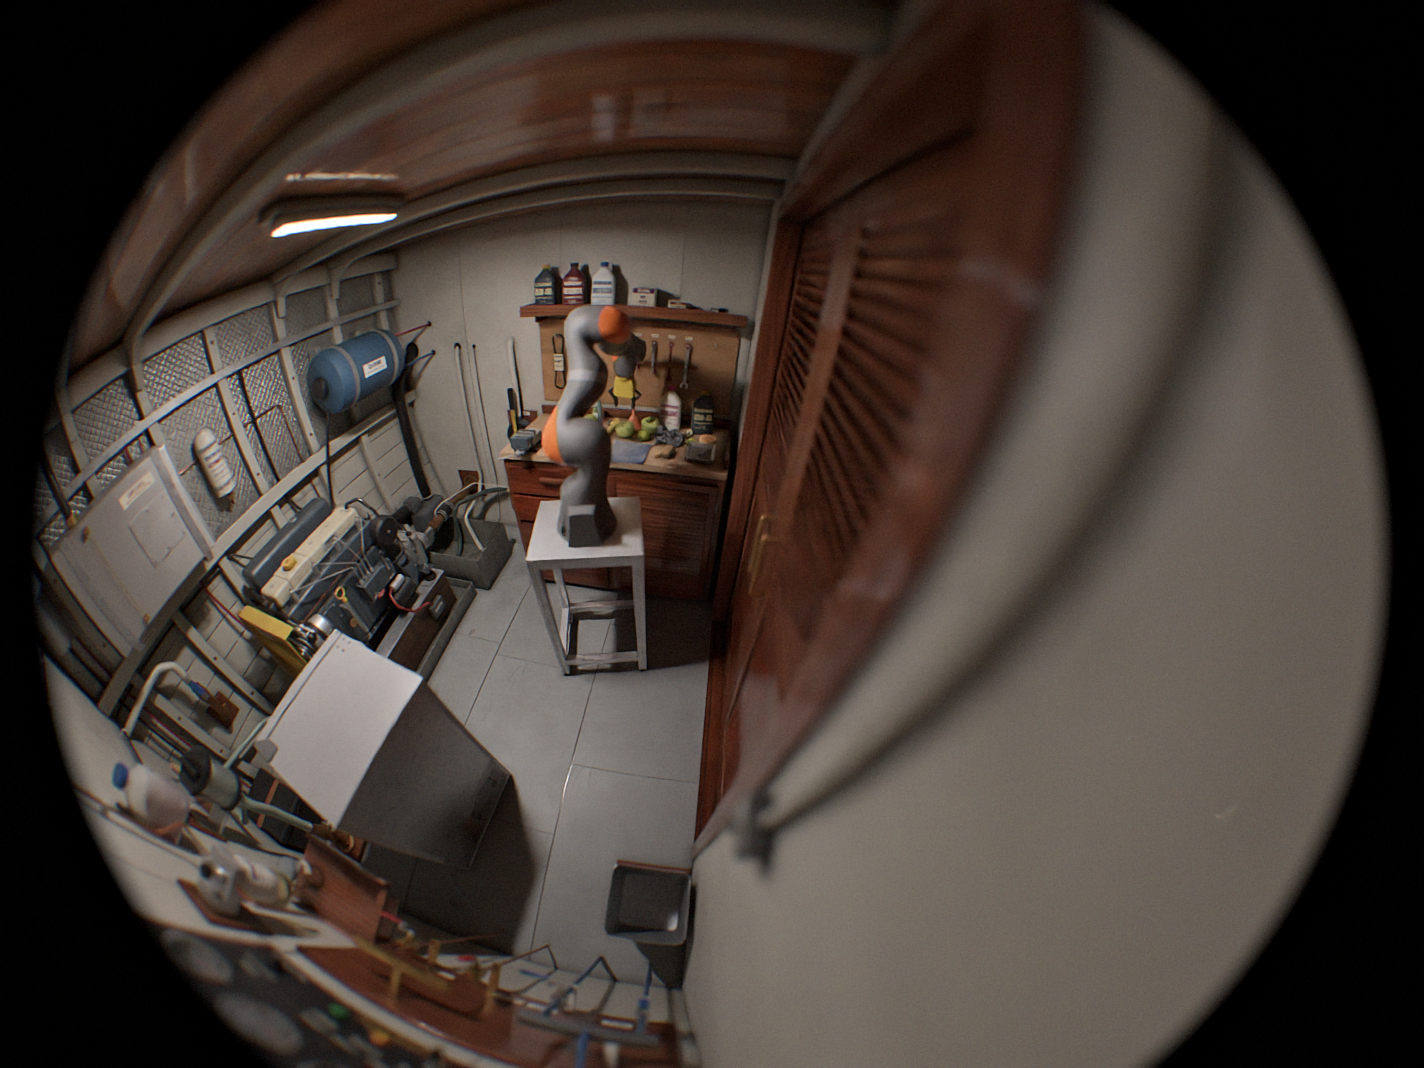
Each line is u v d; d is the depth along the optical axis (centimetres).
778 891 27.9
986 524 13.1
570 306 151.3
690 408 201.9
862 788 19.3
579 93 31.8
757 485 154.1
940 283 29.1
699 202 132.0
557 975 75.3
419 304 157.8
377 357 128.7
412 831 75.4
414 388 193.3
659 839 130.2
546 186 88.5
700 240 144.6
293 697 66.7
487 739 149.5
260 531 101.6
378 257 122.7
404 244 126.4
